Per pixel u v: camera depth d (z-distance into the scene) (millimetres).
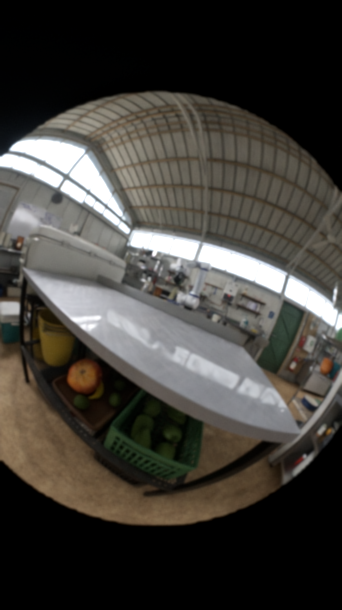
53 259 679
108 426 423
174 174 2119
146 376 182
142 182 2631
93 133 966
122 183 2828
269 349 2846
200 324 725
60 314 276
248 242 2976
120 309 485
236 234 2954
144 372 185
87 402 430
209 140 1008
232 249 3124
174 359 259
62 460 289
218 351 411
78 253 825
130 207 3707
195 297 1797
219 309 3316
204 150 1208
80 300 400
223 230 3082
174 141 1275
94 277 1063
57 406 391
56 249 665
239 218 2456
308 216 1116
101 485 234
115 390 611
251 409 152
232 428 128
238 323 3115
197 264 1756
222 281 3267
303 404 546
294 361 2278
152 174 2300
